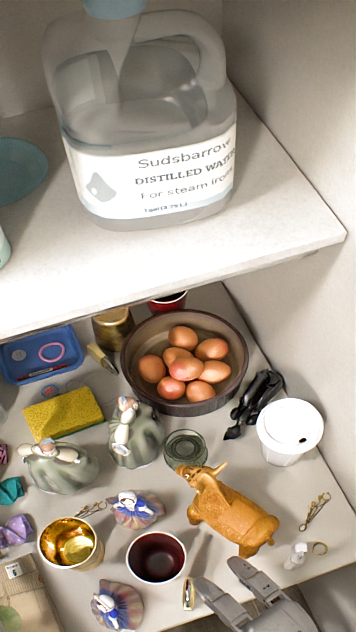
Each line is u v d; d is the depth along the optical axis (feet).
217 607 2.581
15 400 3.602
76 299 1.980
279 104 2.213
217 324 3.620
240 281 3.620
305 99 2.016
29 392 3.627
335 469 3.280
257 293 3.396
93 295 1.987
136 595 2.969
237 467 3.362
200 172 1.891
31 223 2.152
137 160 1.785
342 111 1.831
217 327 3.651
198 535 3.175
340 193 2.055
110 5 1.505
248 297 3.593
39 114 2.453
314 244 2.100
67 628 2.949
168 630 5.553
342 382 2.709
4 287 2.012
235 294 3.838
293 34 1.911
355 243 2.096
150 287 2.003
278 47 2.040
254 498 3.270
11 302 1.981
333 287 2.412
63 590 3.045
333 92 1.834
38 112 2.460
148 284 2.003
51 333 3.817
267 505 3.248
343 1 1.592
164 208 2.005
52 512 3.255
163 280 2.010
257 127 2.377
